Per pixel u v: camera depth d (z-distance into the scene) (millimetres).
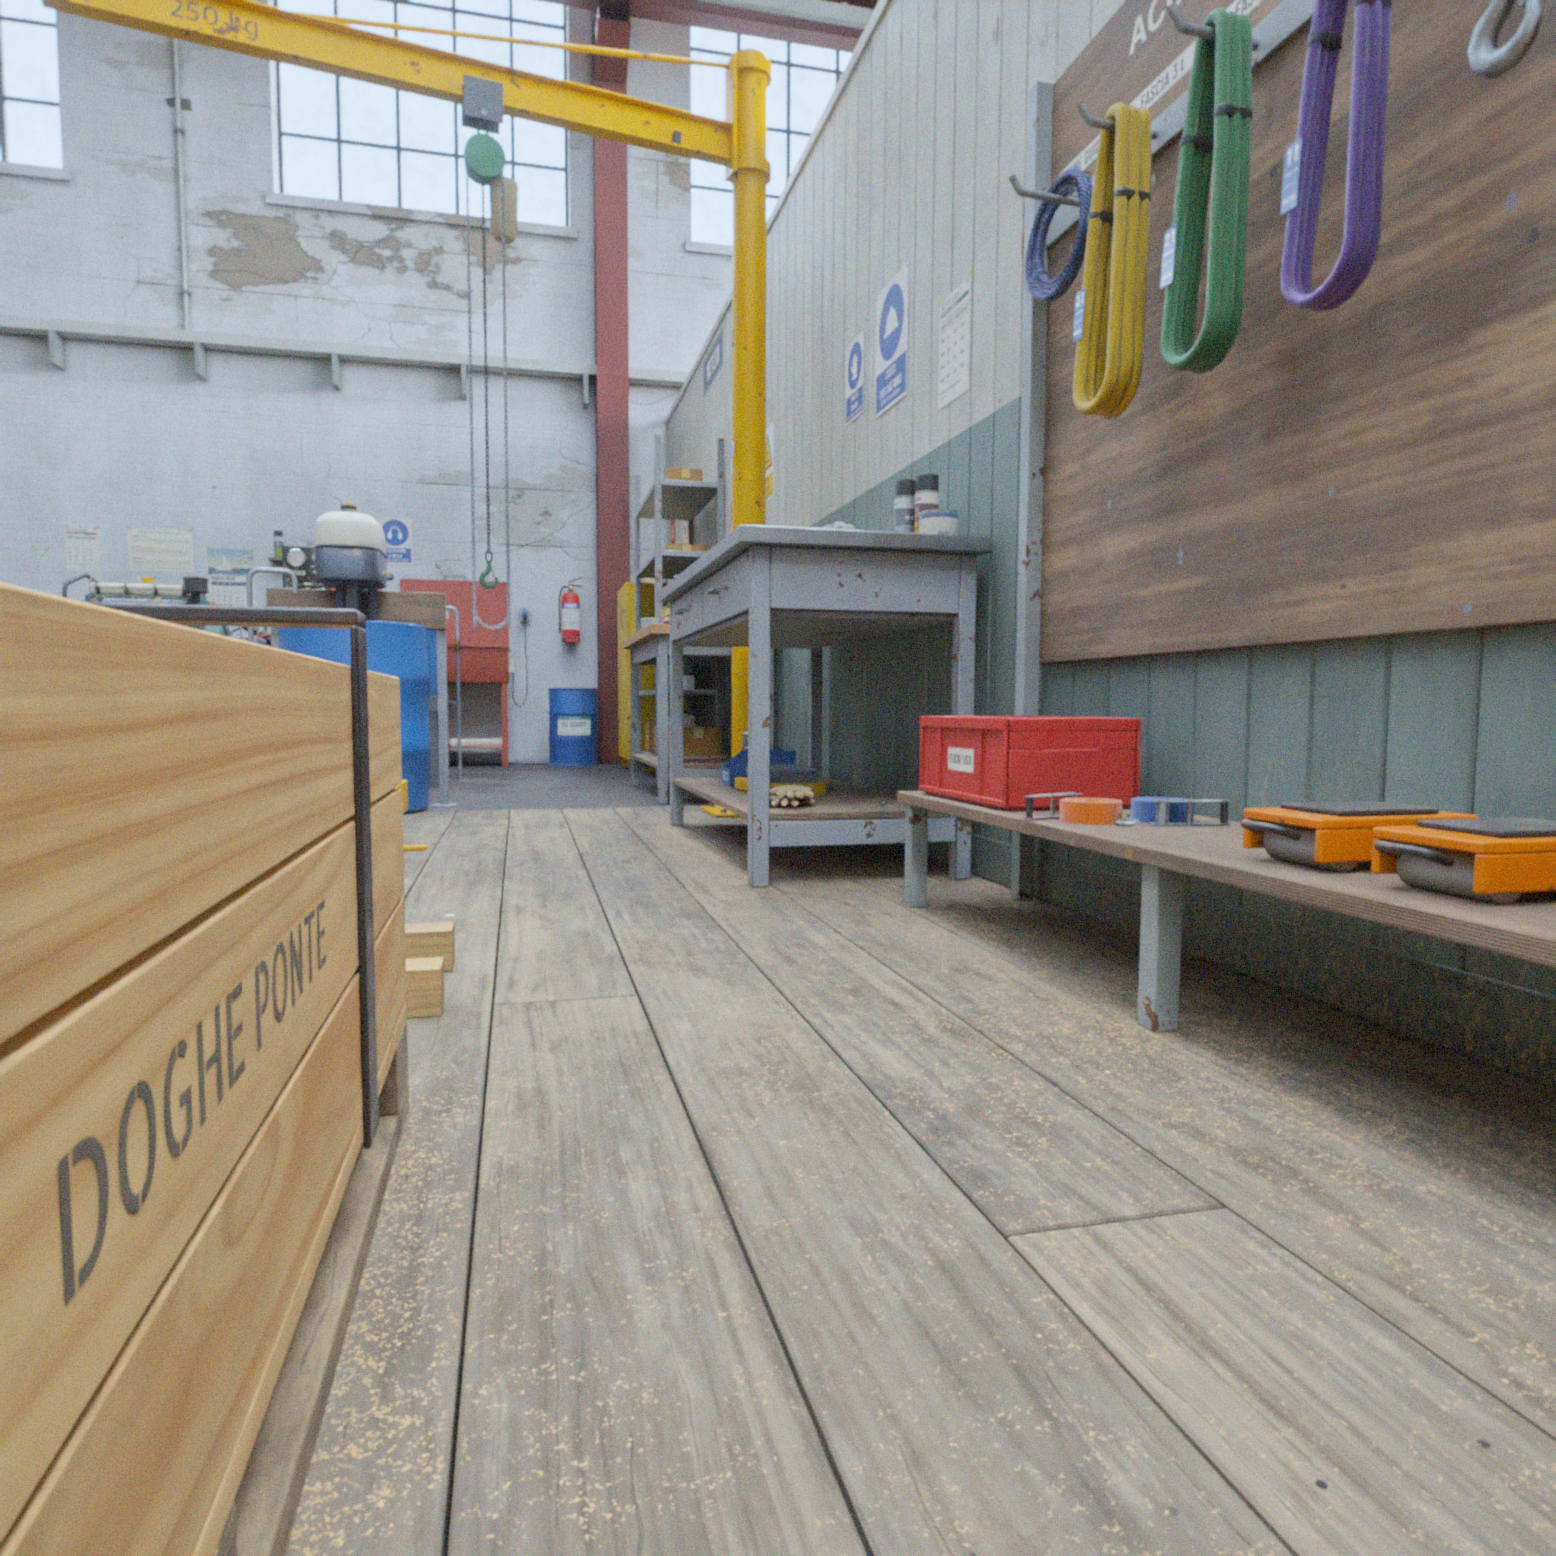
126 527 7346
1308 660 1584
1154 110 1904
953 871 2689
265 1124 514
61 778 288
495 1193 943
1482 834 1006
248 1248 474
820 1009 1523
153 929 358
